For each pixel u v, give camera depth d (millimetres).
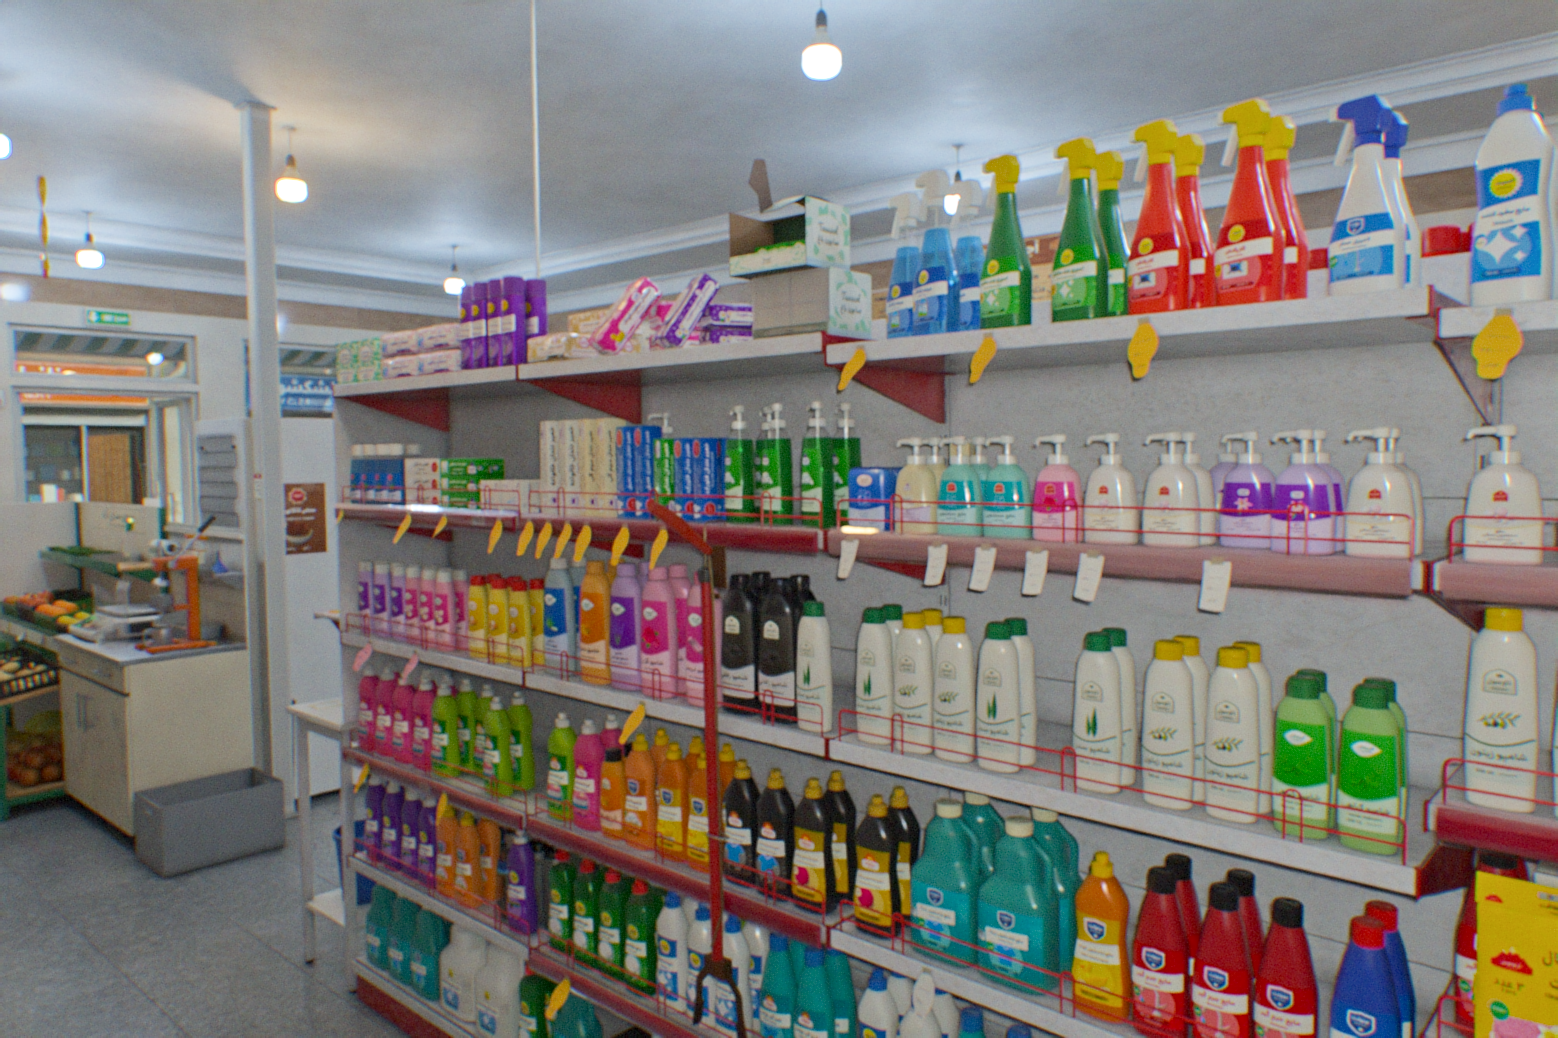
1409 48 4430
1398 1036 1448
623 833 2543
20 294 7697
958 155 5957
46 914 4120
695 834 2349
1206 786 1598
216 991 3511
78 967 3686
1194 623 1967
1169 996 1642
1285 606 1860
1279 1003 1533
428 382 2948
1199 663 1654
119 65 4493
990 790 1806
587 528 2480
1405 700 1742
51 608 5745
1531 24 4190
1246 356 1884
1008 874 1831
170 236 7702
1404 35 4290
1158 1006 1651
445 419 3619
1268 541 1581
